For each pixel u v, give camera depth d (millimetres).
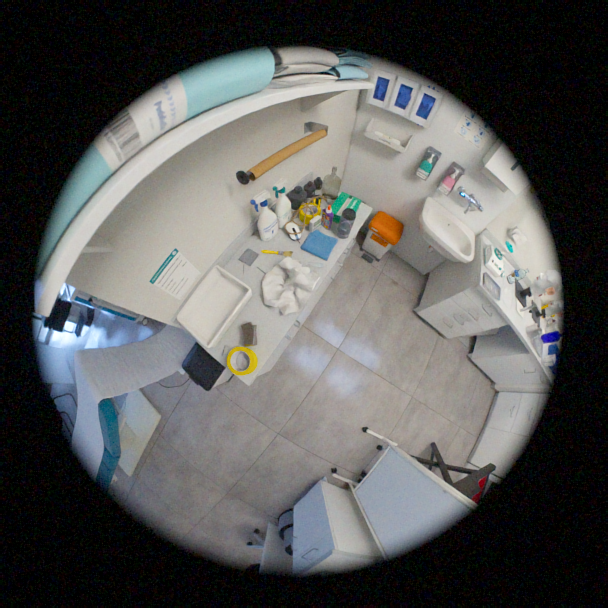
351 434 1364
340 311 1659
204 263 709
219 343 728
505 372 1081
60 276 96
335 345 1579
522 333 694
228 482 1202
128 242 346
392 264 1801
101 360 830
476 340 1470
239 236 797
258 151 532
